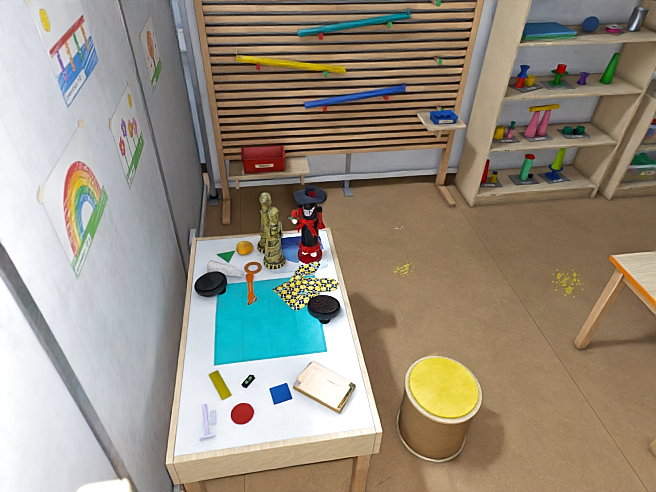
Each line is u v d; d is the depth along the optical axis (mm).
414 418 1731
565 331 2356
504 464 1826
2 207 709
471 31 2684
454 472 1796
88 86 1116
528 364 2193
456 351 2238
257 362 1546
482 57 2885
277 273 1882
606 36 2629
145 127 1641
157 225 1692
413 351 2231
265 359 1556
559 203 3255
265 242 1942
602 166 3189
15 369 709
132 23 1597
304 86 2731
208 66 2571
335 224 3001
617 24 2826
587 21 2657
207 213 3058
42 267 814
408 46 2682
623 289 2604
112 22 1364
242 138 2909
